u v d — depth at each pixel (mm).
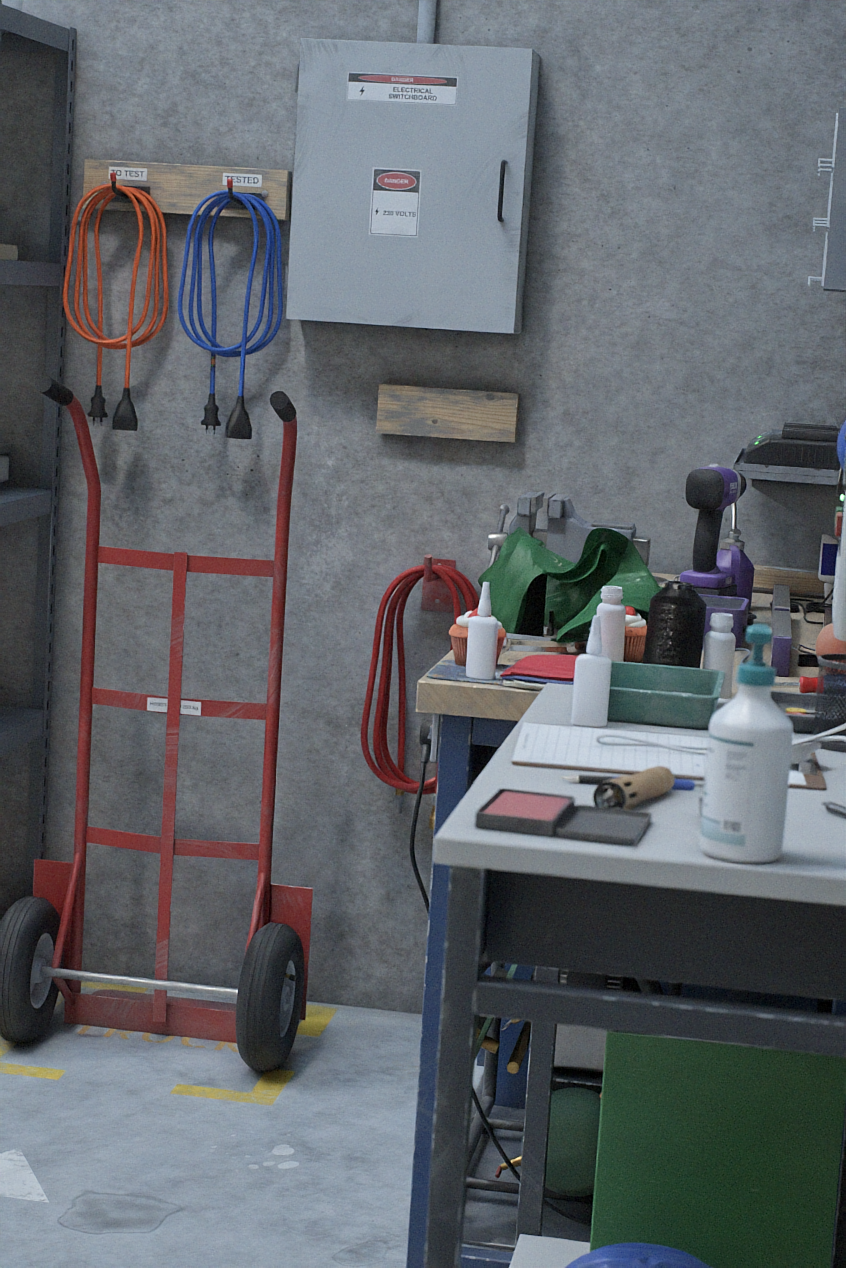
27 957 4035
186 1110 3855
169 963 4516
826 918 2096
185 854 4165
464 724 2919
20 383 4403
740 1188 2717
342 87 4105
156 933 4511
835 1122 2691
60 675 4471
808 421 4159
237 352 4253
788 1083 2692
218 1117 3832
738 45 4089
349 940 4445
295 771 4417
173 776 4138
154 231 4256
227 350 4239
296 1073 4068
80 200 4333
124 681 4451
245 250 4292
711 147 4121
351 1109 3908
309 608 4367
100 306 4287
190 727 4441
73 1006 4250
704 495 3489
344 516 4331
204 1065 4080
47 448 4405
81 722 4179
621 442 4222
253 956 3976
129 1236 3340
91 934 4535
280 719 4407
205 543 4384
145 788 4474
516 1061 3111
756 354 4158
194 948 4502
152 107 4285
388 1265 3296
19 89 4324
